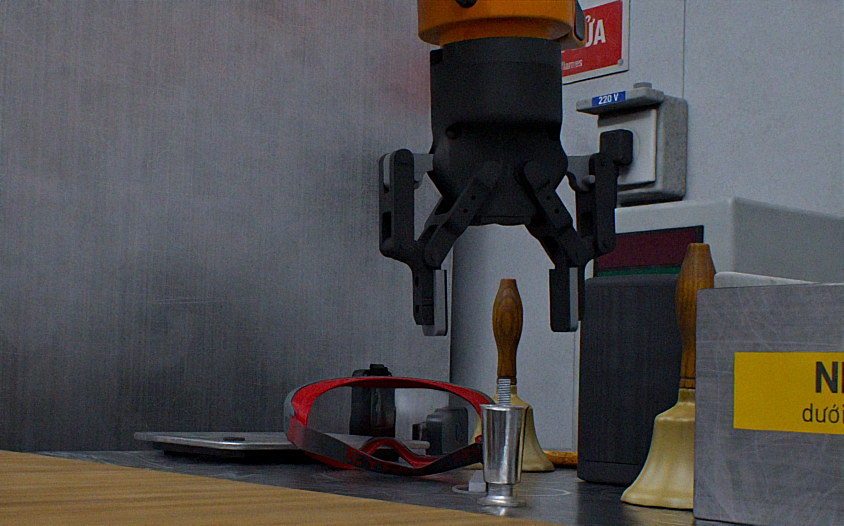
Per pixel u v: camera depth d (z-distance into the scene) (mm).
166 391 1456
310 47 1582
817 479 641
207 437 1077
